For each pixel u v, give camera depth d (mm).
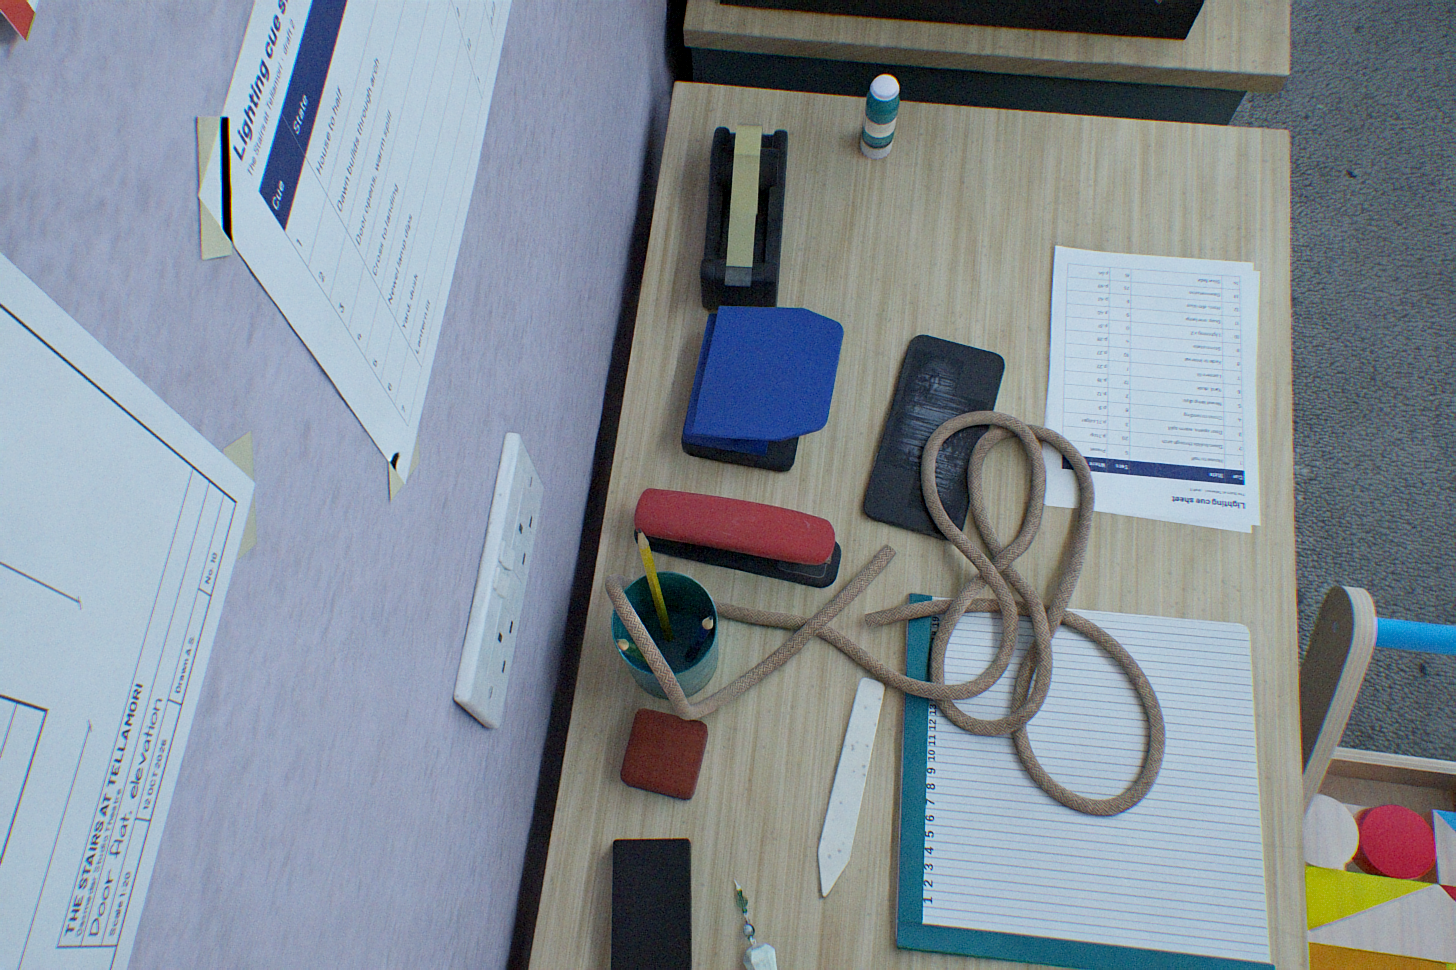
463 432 618
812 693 901
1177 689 891
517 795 848
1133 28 1064
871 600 922
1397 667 1639
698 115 1062
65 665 302
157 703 347
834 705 898
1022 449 958
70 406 291
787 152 1038
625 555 938
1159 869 853
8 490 273
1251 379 970
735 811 876
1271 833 864
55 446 288
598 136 877
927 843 861
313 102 405
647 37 1039
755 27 1089
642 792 882
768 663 895
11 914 293
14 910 294
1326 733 1147
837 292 1005
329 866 500
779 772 884
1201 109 1125
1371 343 1786
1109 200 1026
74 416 293
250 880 426
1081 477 938
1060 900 847
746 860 865
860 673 905
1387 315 1799
